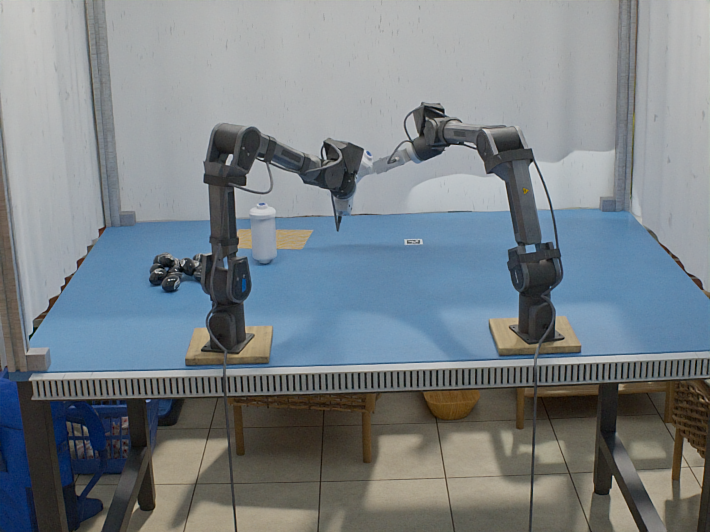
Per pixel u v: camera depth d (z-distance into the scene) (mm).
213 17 3001
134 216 3136
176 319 2416
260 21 3013
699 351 2174
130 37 3019
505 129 2270
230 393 2147
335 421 3957
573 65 3070
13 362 2150
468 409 3921
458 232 2986
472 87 3078
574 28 3038
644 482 3465
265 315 2427
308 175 2327
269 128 3103
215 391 2147
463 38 3040
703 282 2514
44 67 2518
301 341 2279
